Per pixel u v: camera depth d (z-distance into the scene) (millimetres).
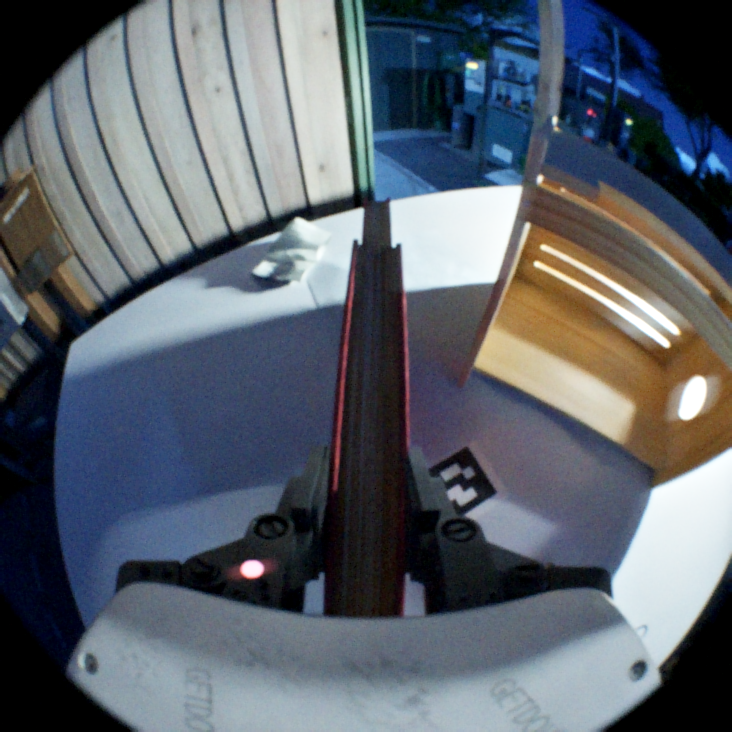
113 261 742
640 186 151
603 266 348
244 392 419
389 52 2461
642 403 333
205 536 310
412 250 562
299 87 569
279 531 65
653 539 236
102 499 323
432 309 478
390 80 2936
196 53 324
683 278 110
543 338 406
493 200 682
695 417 227
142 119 423
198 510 328
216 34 291
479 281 509
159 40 196
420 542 69
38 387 672
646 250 124
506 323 424
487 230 599
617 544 254
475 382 406
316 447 105
